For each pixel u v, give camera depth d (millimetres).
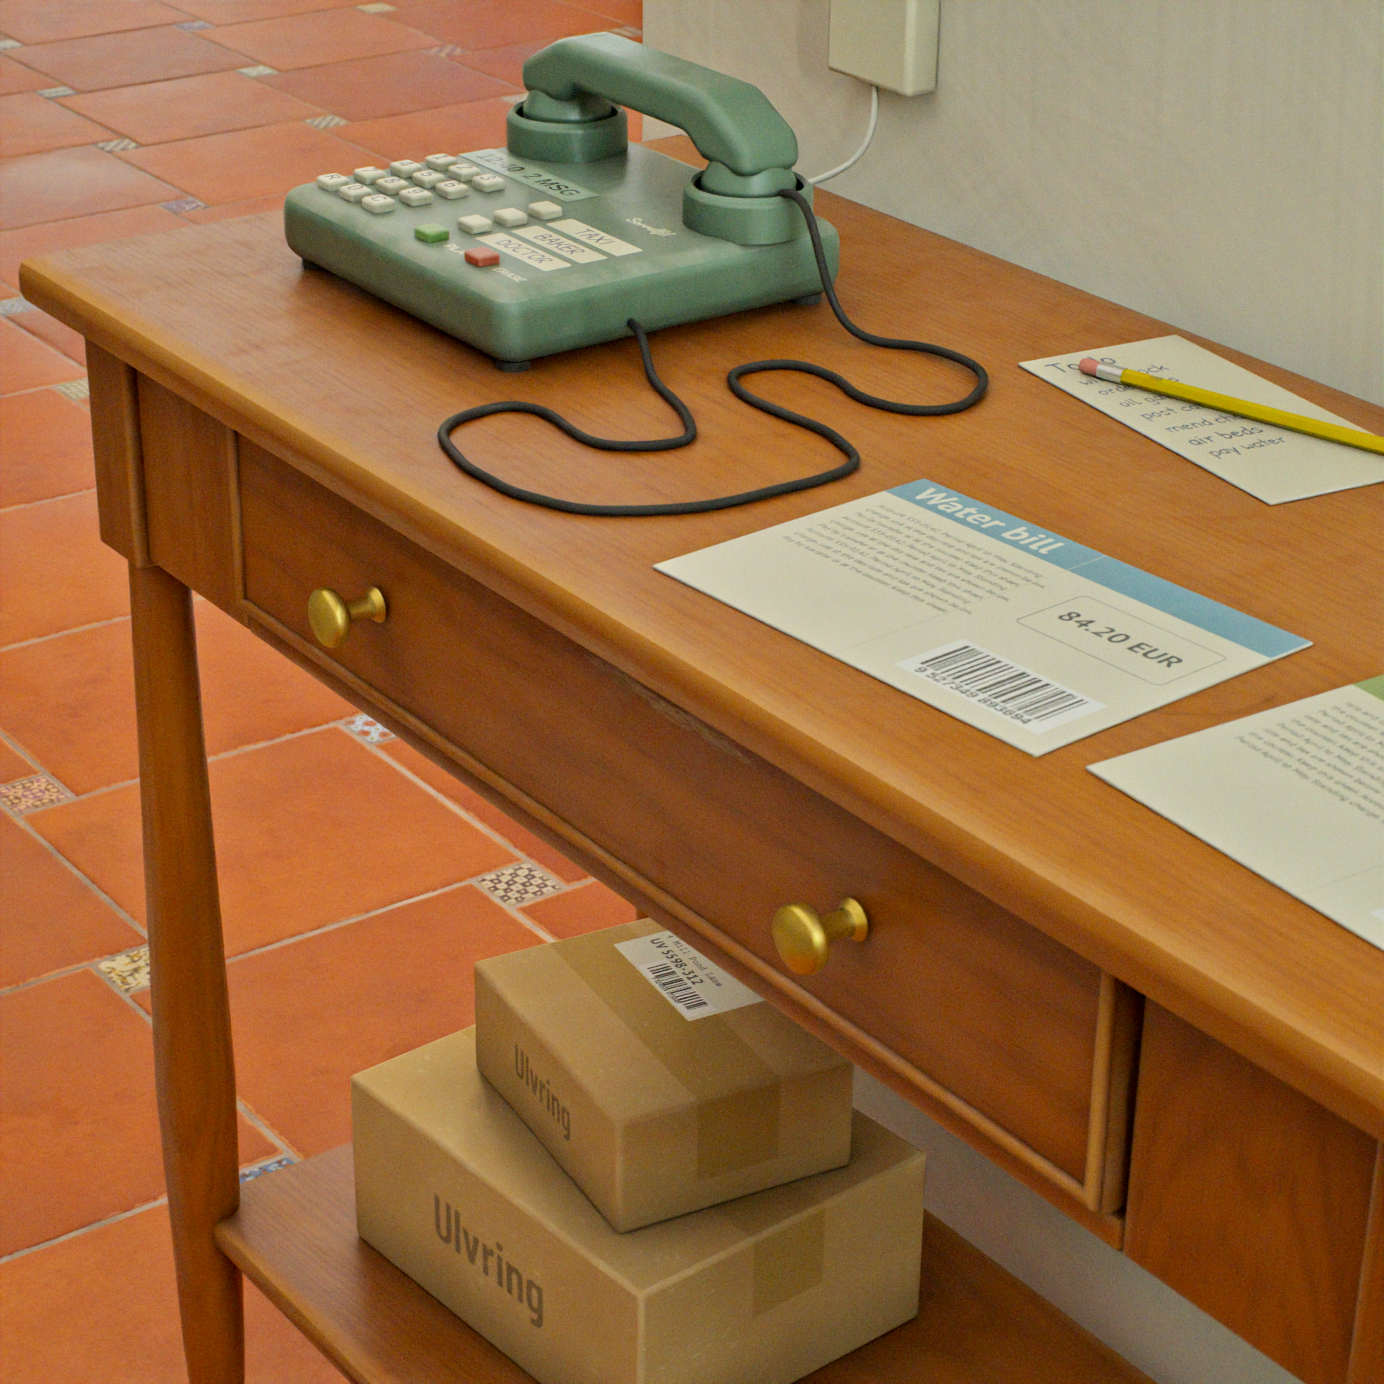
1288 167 1421
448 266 1424
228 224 1610
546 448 1327
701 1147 1592
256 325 1467
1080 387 1397
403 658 1368
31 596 3029
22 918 2465
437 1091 1709
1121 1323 1752
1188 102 1463
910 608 1177
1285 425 1349
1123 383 1399
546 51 1559
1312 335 1436
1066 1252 1779
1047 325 1478
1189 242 1486
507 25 5123
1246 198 1448
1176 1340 1715
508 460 1314
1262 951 952
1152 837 1017
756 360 1430
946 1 1587
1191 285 1493
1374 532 1252
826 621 1165
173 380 1439
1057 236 1563
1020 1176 1094
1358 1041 906
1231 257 1466
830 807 1123
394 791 2668
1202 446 1333
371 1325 1698
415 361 1424
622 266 1424
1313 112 1400
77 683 2854
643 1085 1590
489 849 2576
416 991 2371
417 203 1500
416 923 2464
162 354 1444
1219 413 1369
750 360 1430
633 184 1537
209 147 4454
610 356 1433
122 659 2901
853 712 1099
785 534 1241
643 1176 1581
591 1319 1590
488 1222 1646
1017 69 1556
